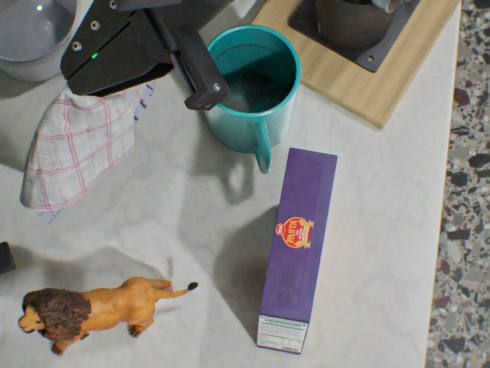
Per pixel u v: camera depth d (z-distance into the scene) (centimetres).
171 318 97.2
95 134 85.5
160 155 102.0
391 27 104.2
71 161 86.2
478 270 191.2
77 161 86.5
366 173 101.4
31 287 98.1
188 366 95.9
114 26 78.1
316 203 86.7
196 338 96.7
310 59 103.6
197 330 96.9
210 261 98.8
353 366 95.8
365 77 103.0
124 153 91.0
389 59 103.6
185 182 101.1
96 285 98.2
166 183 101.1
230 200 100.6
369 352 96.2
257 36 97.1
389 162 101.7
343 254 99.0
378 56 103.2
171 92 103.9
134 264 98.8
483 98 201.3
